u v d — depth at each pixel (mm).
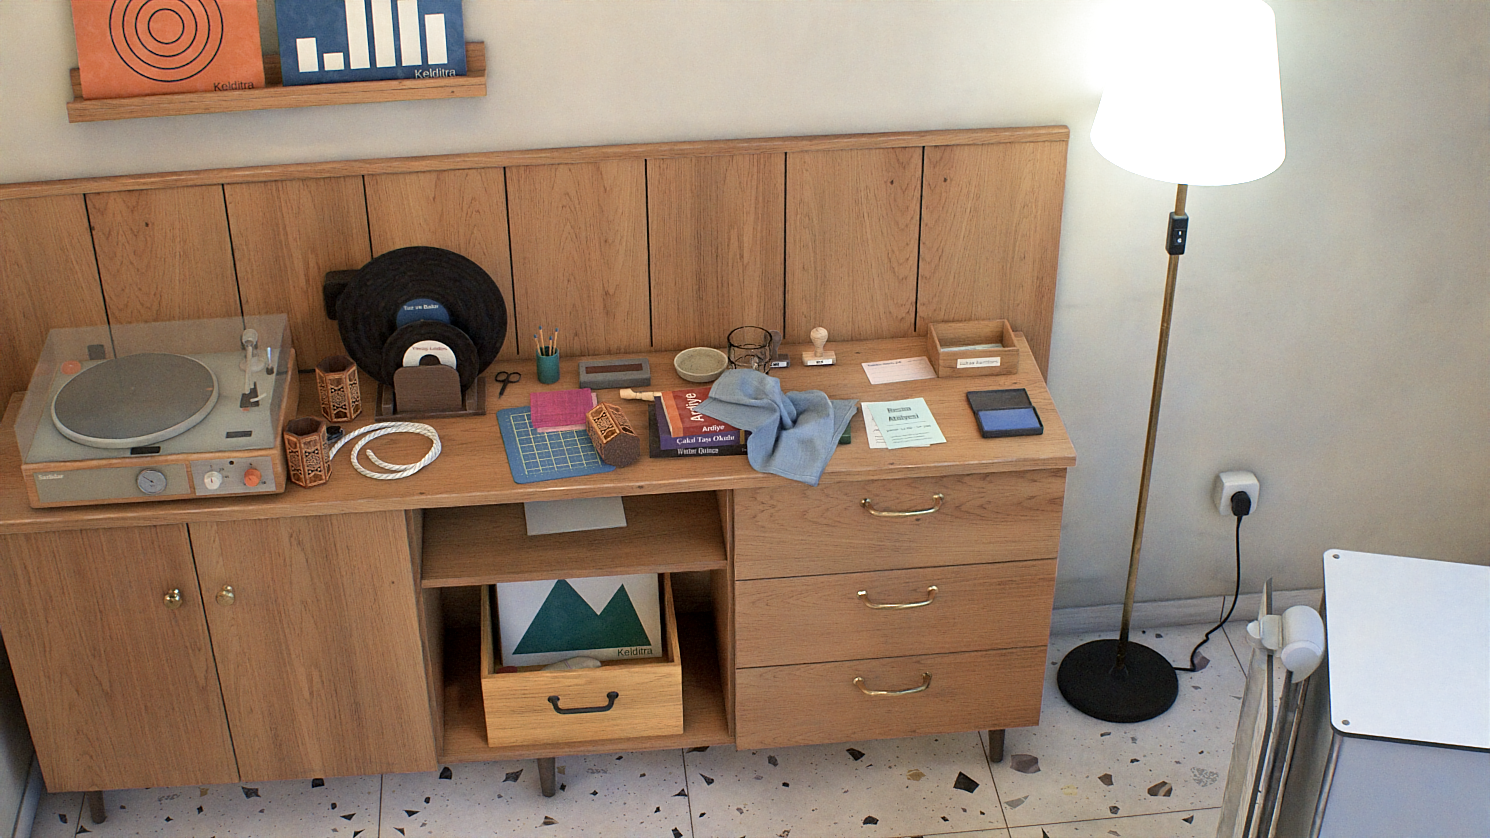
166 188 3396
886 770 3863
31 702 3464
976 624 3599
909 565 3505
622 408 3525
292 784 3823
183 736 3545
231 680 3484
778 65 3424
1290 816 3111
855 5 3377
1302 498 4090
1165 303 3565
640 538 3537
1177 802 3778
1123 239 3695
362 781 3833
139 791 3799
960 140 3512
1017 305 3724
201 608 3388
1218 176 3246
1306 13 3472
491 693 3616
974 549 3502
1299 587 4227
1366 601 2894
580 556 3492
